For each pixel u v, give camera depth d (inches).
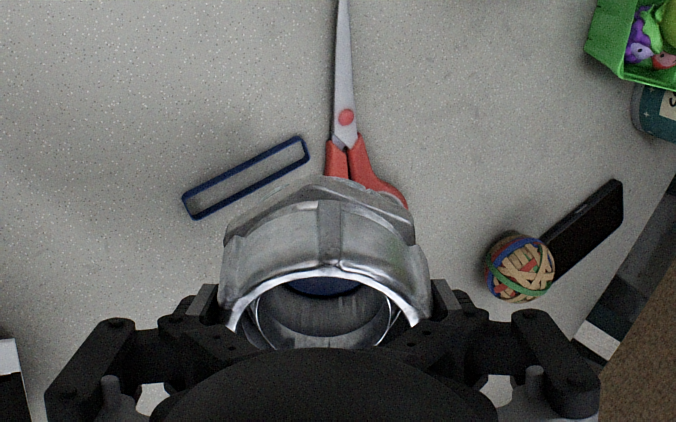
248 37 14.03
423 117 17.34
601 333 92.48
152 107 13.03
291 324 9.50
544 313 7.20
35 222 11.86
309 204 9.25
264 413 3.36
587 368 5.58
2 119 11.22
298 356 4.18
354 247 8.02
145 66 12.80
